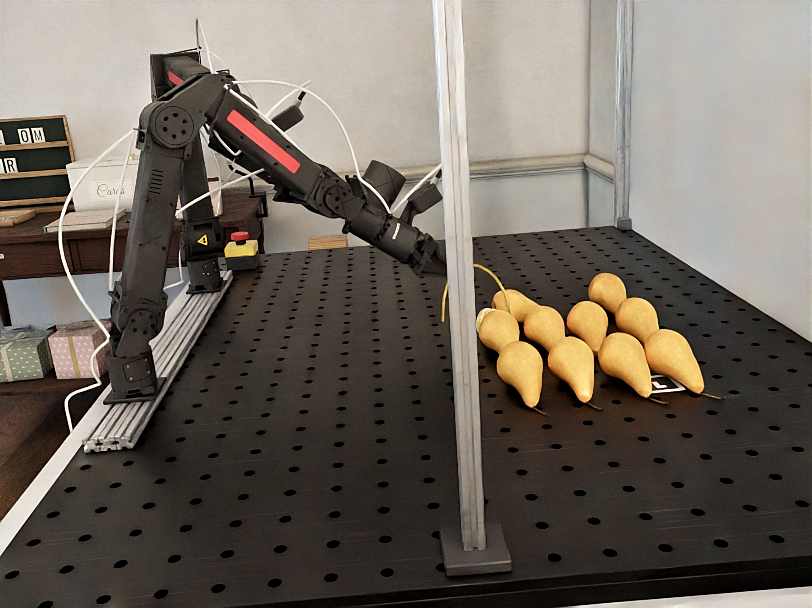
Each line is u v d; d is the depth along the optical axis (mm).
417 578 694
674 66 1559
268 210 3330
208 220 1508
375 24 3117
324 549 745
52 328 3281
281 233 3362
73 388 2890
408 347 1243
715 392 1008
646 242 1766
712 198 1433
